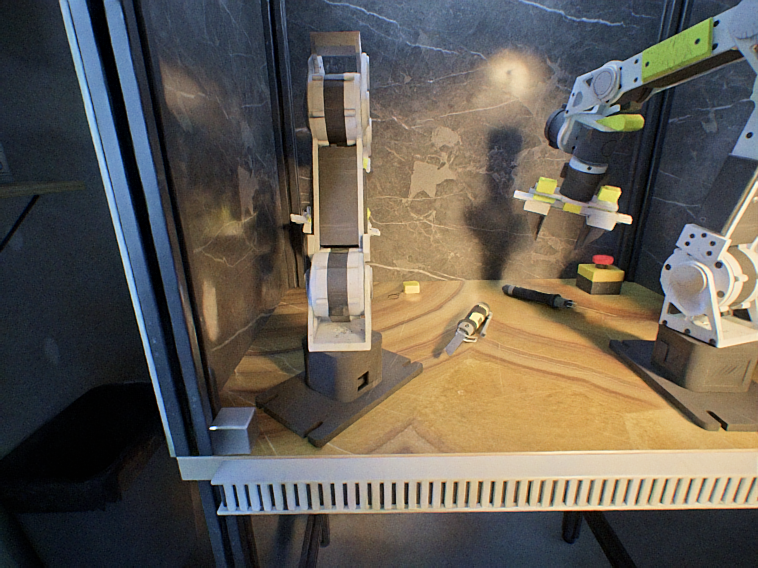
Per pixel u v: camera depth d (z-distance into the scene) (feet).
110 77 0.977
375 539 4.064
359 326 1.687
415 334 2.243
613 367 1.856
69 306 3.445
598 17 2.582
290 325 2.399
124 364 4.167
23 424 2.988
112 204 1.059
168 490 3.451
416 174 2.917
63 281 3.384
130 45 0.936
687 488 1.277
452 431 1.447
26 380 3.018
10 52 2.928
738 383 1.578
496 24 2.596
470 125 2.803
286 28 2.592
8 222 2.892
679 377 1.634
